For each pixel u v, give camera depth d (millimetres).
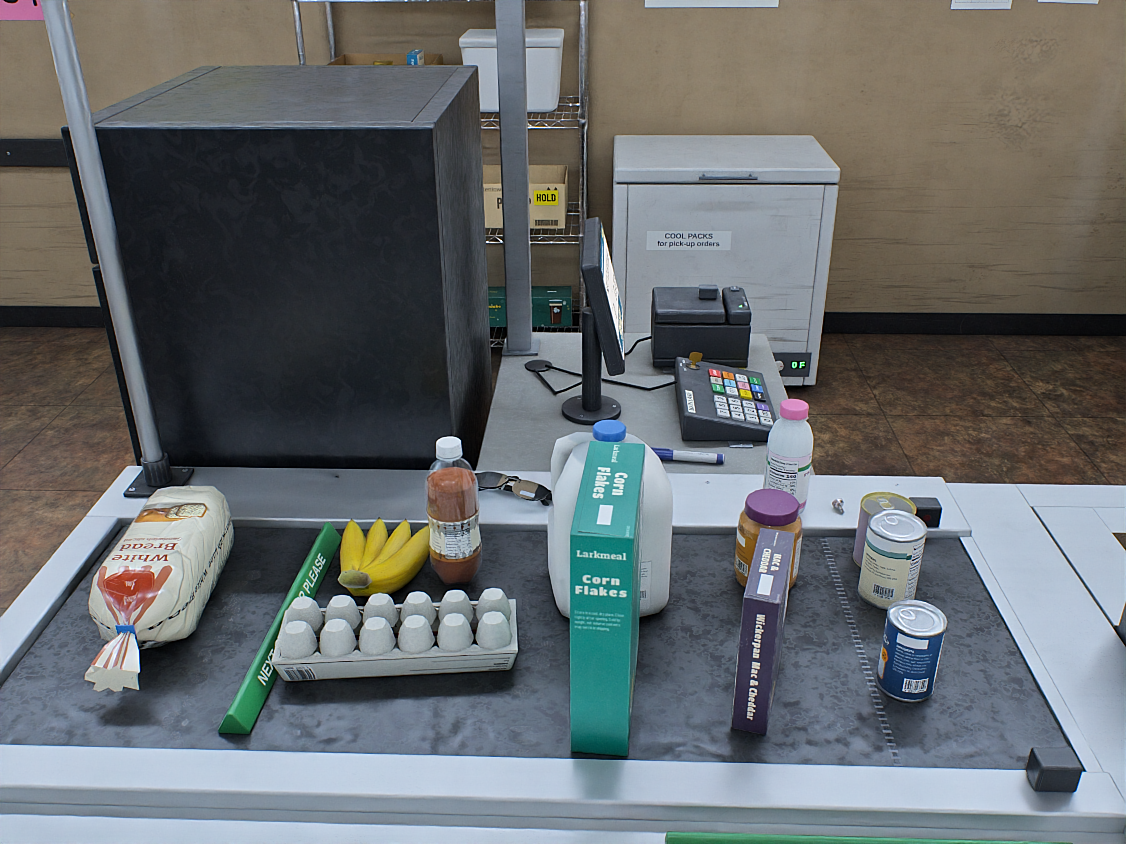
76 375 4125
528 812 1081
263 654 1255
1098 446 3535
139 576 1265
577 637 1071
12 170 4266
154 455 1612
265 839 1060
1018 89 3955
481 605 1285
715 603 1384
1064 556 1482
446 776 1102
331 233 1530
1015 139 4042
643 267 3722
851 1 3836
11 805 1102
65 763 1123
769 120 4047
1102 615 1355
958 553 1484
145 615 1255
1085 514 1571
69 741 1168
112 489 1639
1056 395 3891
